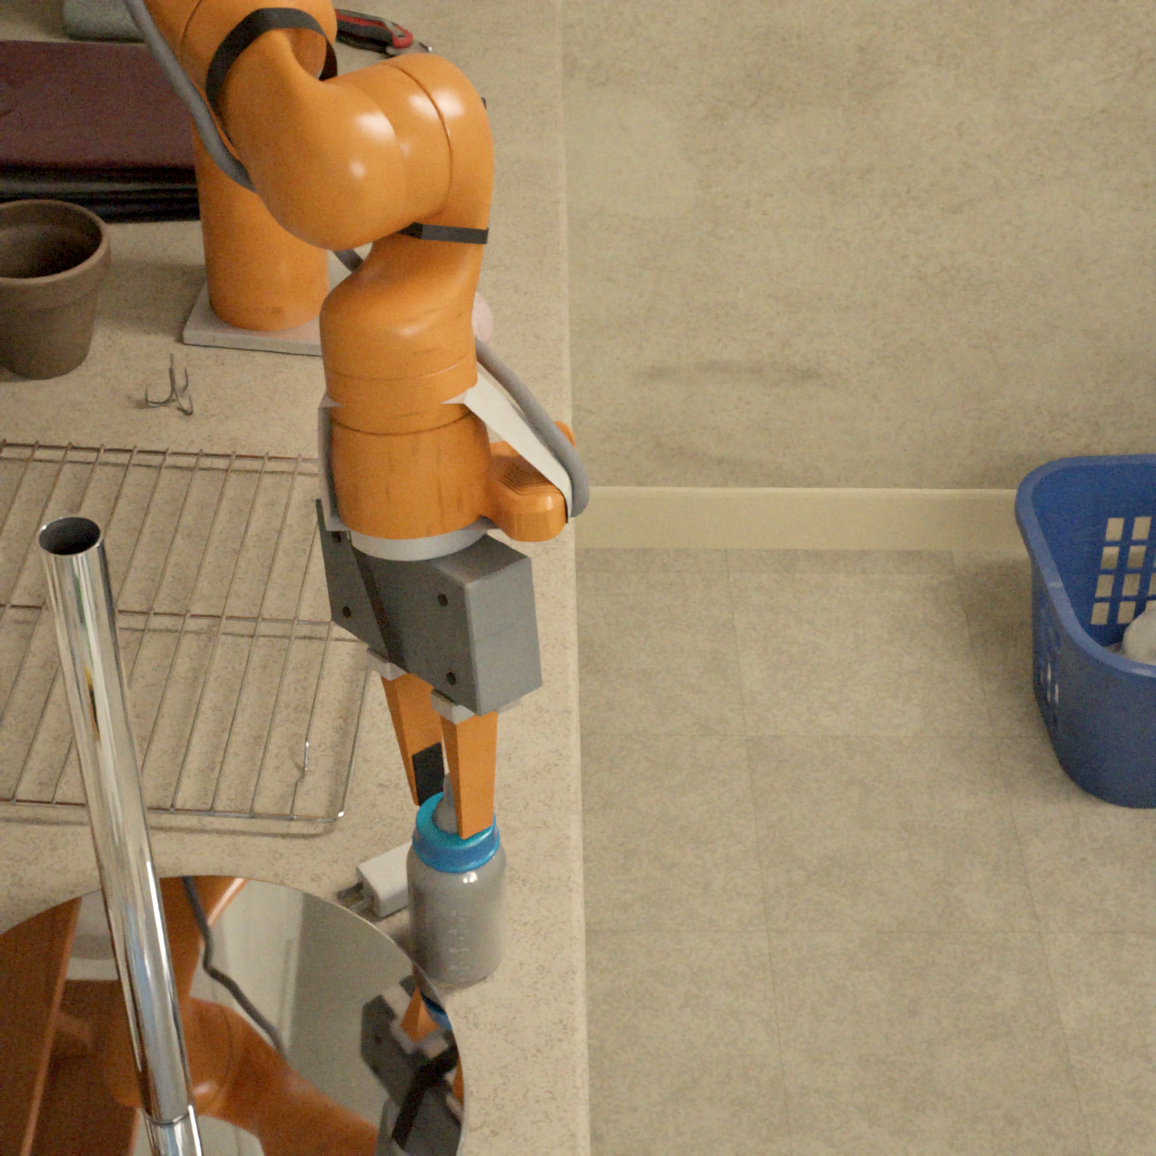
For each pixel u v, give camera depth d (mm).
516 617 977
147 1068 1000
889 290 2579
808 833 2452
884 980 2292
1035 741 2572
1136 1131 2151
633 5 2332
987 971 2303
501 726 1281
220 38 905
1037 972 2304
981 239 2533
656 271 2558
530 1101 1077
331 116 868
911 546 2839
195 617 1332
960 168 2470
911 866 2416
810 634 2711
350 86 883
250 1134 1025
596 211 2503
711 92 2403
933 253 2545
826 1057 2214
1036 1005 2270
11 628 1340
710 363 2648
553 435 970
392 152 877
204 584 1375
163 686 1302
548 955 1149
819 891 2386
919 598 2768
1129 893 2391
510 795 1238
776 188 2485
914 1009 2263
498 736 1274
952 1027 2246
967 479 2772
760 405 2691
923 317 2605
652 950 2318
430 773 1089
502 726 1281
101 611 816
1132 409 2700
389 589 1009
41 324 1498
